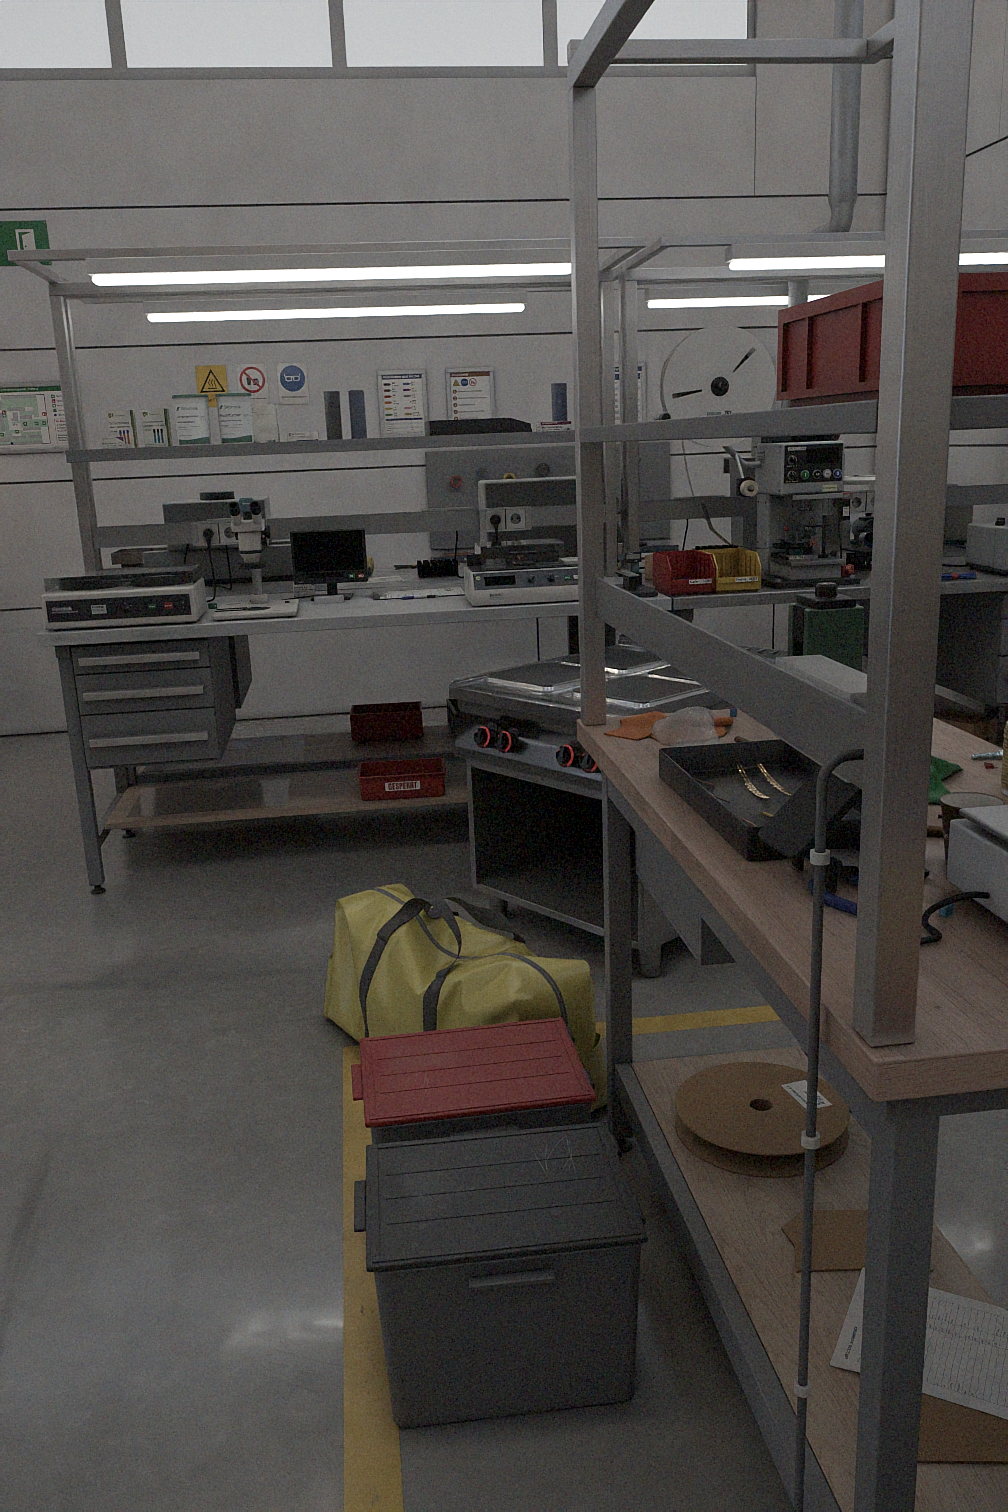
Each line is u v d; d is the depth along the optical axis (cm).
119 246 572.7
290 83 564.4
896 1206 106.4
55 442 590.9
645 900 303.4
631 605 183.8
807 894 133.6
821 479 395.2
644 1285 200.5
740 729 209.5
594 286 197.4
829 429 99.0
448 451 615.5
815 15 586.4
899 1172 105.5
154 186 568.1
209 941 350.0
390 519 436.0
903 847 95.3
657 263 606.6
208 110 562.8
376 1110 201.2
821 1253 176.1
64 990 321.5
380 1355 187.4
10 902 387.6
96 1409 179.1
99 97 555.6
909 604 90.2
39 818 477.9
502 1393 172.9
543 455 622.2
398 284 414.8
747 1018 290.6
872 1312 111.8
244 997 313.0
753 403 390.0
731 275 428.5
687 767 182.5
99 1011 308.4
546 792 370.7
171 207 573.1
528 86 577.9
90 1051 287.7
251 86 562.6
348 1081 269.1
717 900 139.4
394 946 269.6
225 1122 254.7
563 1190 177.7
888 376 87.8
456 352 605.1
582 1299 169.5
